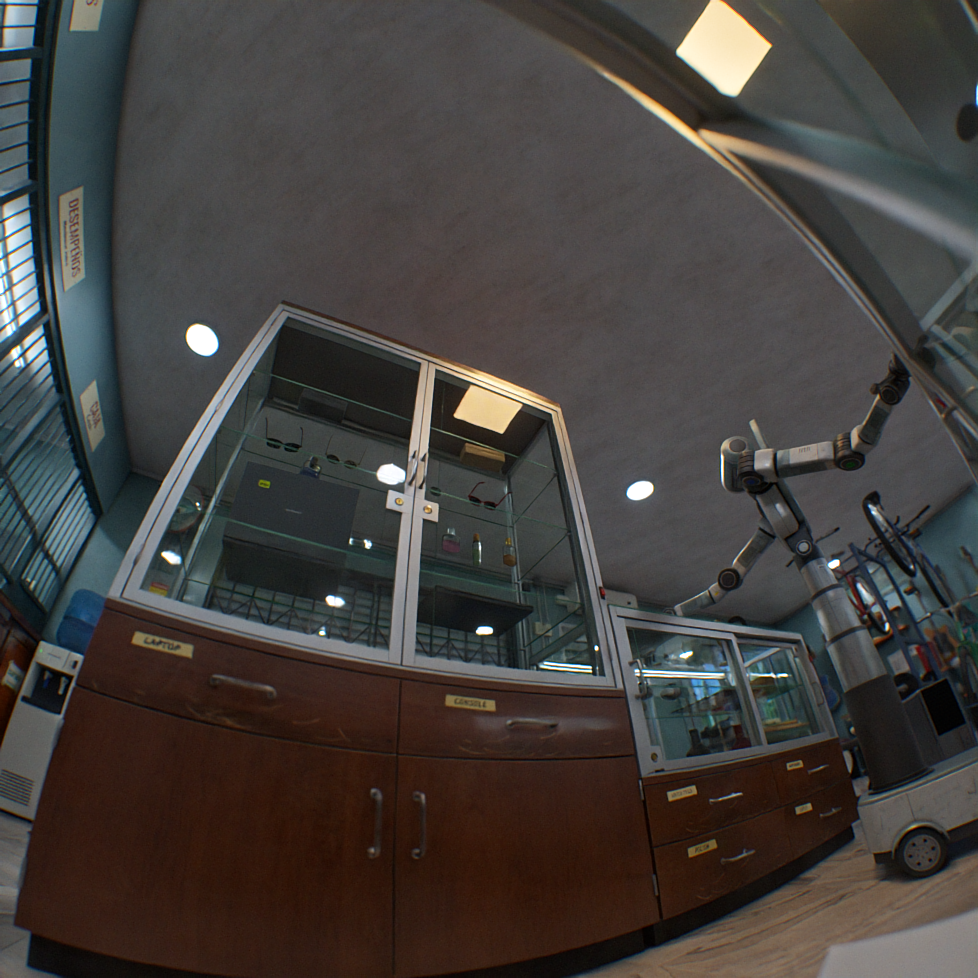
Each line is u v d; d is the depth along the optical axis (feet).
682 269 6.994
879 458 10.862
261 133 5.019
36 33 2.163
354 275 6.912
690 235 6.525
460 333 7.876
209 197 5.585
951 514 12.704
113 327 6.915
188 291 6.712
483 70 4.700
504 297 7.388
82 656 5.875
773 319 7.664
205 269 6.469
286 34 4.032
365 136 5.280
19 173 4.353
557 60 4.600
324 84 4.646
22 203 4.741
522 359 8.345
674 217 6.309
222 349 7.682
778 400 9.207
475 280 7.132
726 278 7.081
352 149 5.401
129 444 9.230
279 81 4.508
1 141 3.838
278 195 5.763
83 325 5.855
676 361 8.439
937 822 1.839
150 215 5.581
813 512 12.669
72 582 7.389
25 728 4.562
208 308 7.018
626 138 5.411
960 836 1.658
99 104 3.735
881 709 2.781
